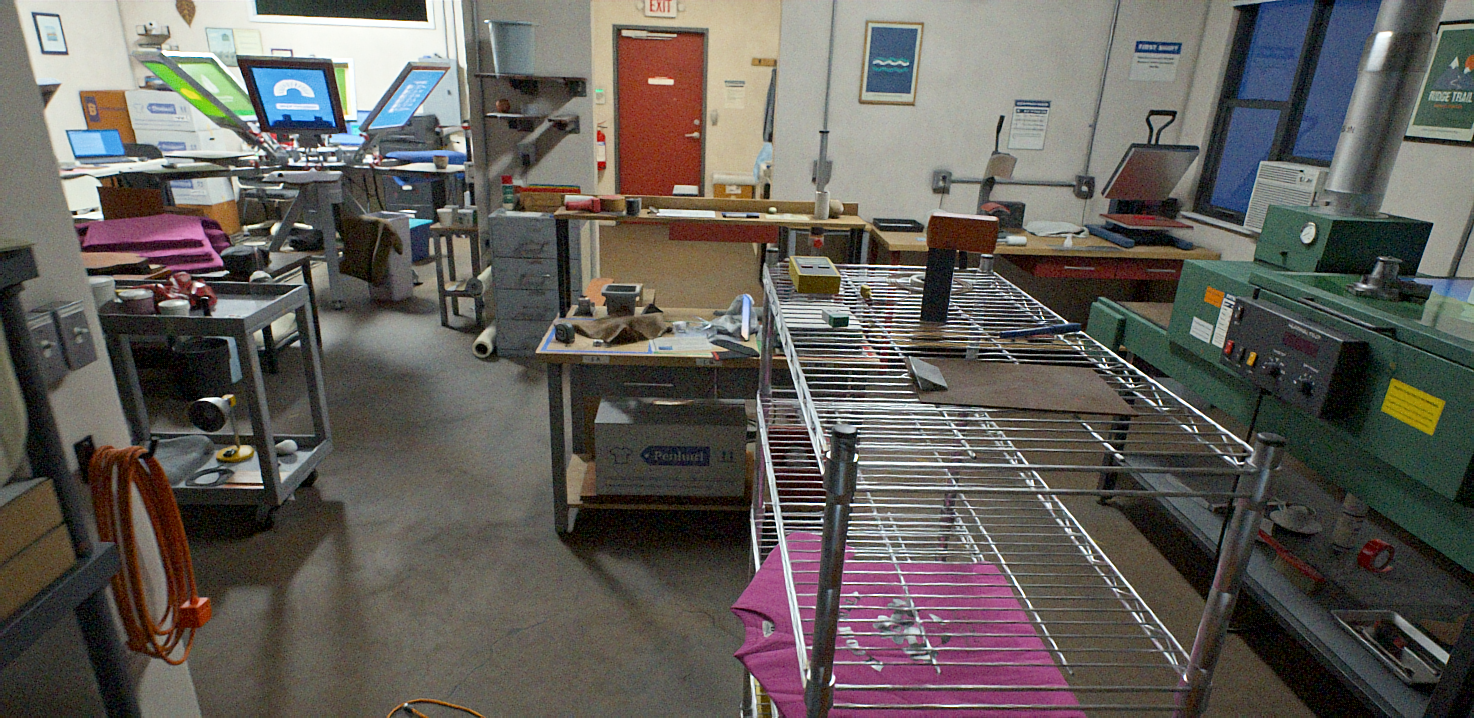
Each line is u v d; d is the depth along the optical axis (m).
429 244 7.257
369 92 7.993
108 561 1.133
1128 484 3.591
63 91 7.011
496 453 3.645
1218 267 2.694
